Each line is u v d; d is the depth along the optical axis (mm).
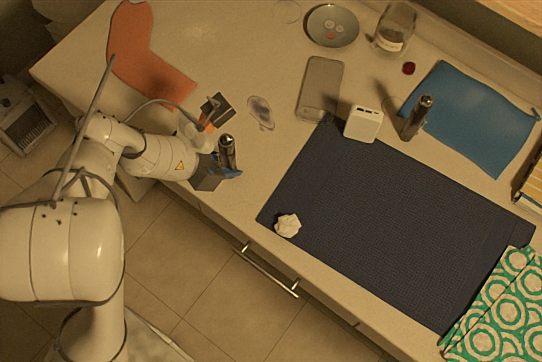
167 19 1182
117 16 1172
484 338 922
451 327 944
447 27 1107
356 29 1167
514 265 976
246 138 1077
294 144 1075
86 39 1157
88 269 447
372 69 1146
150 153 812
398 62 1155
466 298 964
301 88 1124
